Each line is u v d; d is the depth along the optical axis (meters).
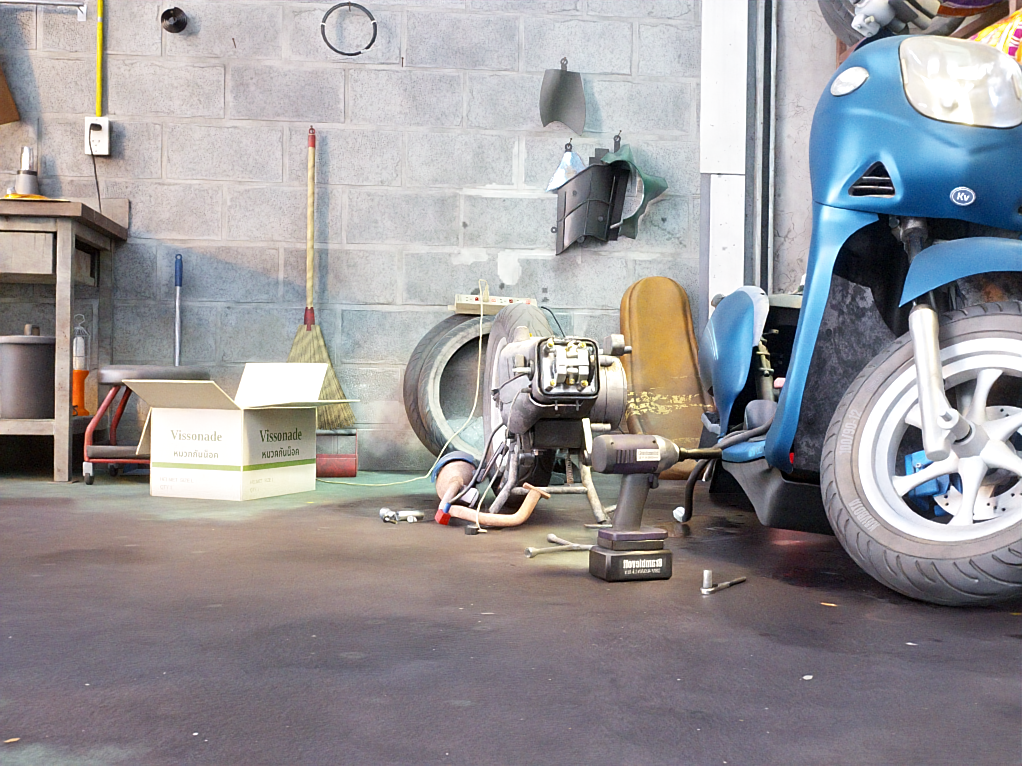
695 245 4.155
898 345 1.871
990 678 1.253
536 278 4.097
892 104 1.895
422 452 4.061
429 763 0.947
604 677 1.233
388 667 1.263
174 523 2.490
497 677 1.227
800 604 1.665
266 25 4.000
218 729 1.030
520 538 2.330
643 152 4.134
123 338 3.956
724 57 4.146
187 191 3.976
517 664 1.285
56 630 1.422
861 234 2.145
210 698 1.130
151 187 3.965
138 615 1.520
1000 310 1.776
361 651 1.336
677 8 4.143
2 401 3.452
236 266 3.994
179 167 3.972
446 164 4.065
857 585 1.833
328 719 1.065
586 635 1.438
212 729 1.030
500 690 1.175
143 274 3.962
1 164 3.914
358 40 4.031
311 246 3.980
